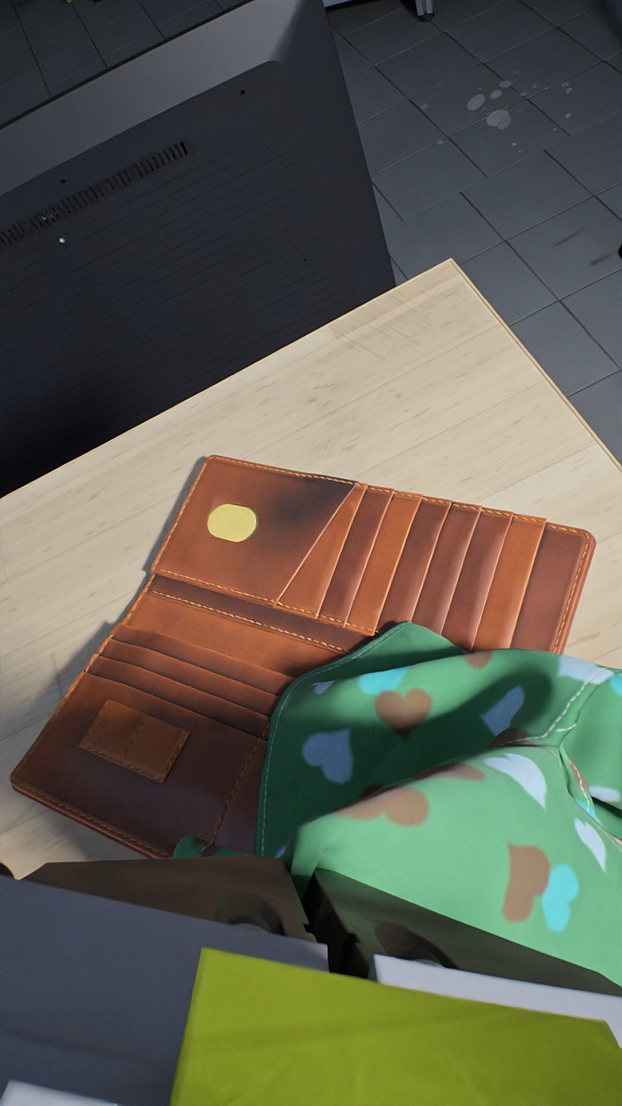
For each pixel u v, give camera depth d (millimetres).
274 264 1128
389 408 381
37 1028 54
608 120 1609
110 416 1291
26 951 63
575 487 332
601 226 1487
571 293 1440
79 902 71
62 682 370
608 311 1395
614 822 270
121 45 2425
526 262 1504
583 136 1610
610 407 1309
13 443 1283
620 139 1574
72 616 385
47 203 959
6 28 2785
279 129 961
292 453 387
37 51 2605
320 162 1016
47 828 338
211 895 92
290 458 386
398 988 51
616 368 1339
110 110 895
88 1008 58
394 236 1646
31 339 1122
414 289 410
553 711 240
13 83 2546
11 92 2519
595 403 1322
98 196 971
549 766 209
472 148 1695
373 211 1126
